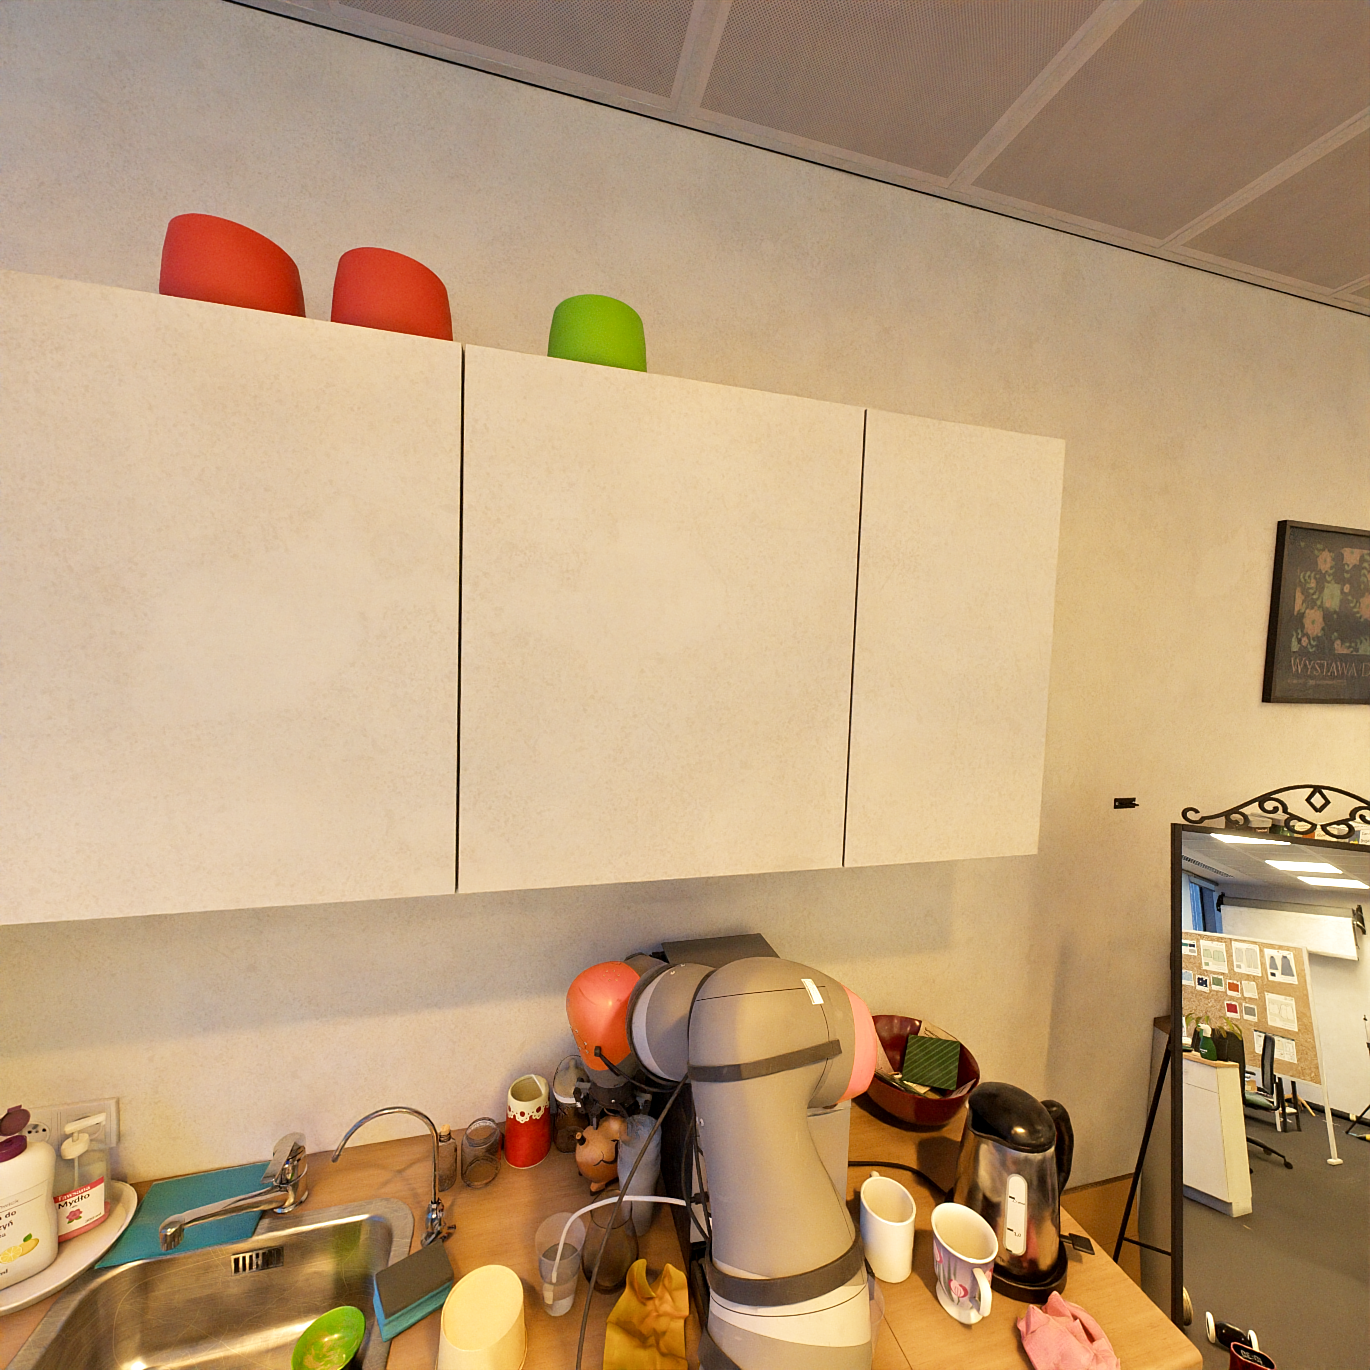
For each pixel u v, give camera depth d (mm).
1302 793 1687
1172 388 1470
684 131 1122
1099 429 1419
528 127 1051
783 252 1187
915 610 963
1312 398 1598
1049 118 1078
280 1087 1045
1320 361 1597
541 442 796
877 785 965
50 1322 786
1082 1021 1525
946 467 961
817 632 920
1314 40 930
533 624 809
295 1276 921
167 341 683
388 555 757
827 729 935
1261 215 1288
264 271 764
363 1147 1080
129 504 683
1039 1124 885
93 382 667
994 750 1022
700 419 851
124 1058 981
